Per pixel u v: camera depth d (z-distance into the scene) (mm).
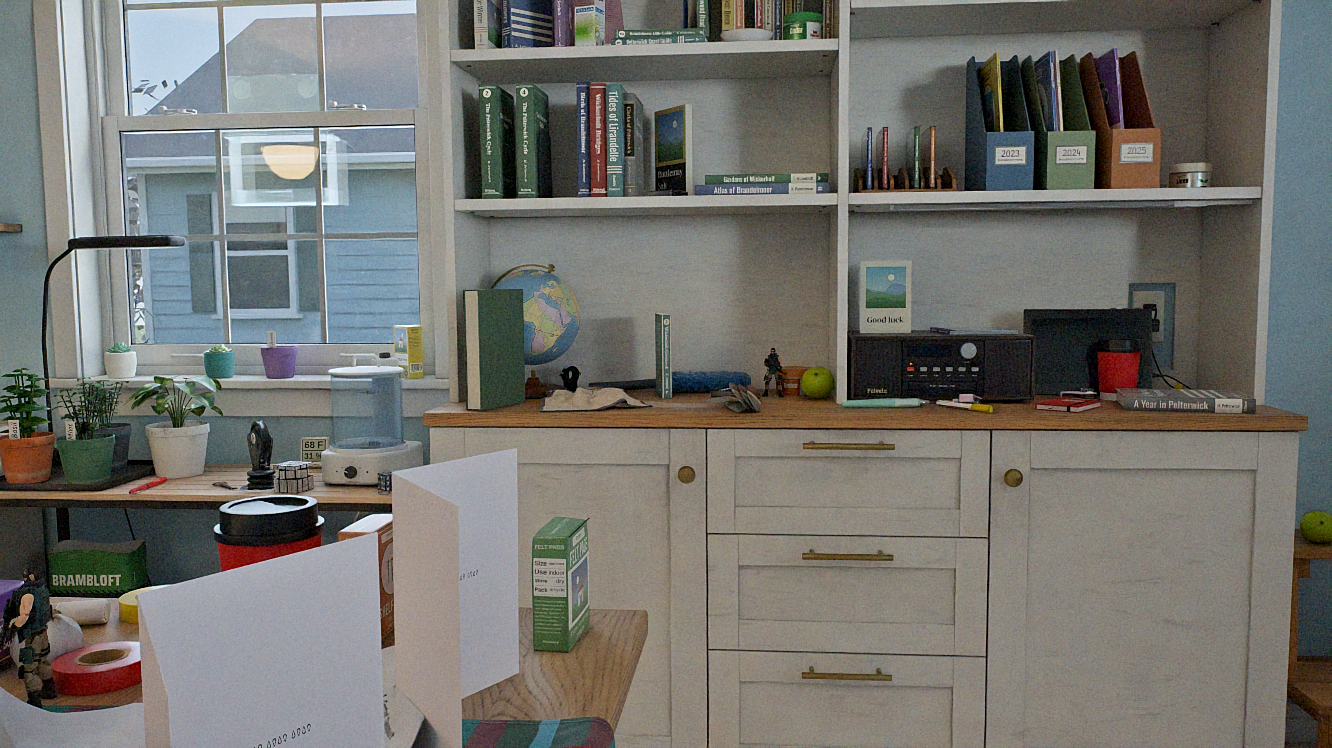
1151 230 2324
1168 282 2331
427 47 2452
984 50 2323
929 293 2383
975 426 1969
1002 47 2319
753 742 2090
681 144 2285
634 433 2048
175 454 2360
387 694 783
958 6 2075
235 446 2606
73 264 2594
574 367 2418
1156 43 2287
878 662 2043
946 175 2215
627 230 2437
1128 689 2009
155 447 2360
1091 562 1993
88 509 2660
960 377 2119
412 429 2558
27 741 716
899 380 2133
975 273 2369
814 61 2201
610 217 2438
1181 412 1972
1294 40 2284
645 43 2137
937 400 2101
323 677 522
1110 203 2093
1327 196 2306
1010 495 1989
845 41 2081
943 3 2060
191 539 2640
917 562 2018
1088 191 2067
